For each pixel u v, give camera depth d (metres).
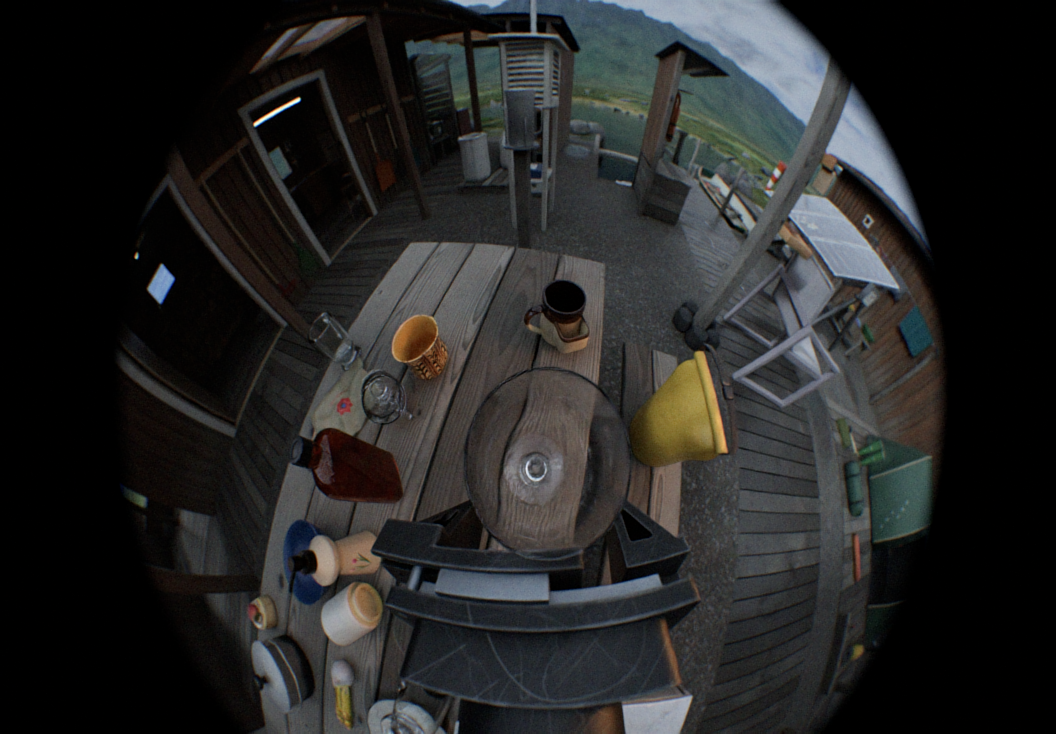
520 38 0.625
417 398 0.418
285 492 0.322
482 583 0.058
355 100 1.264
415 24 0.775
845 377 1.234
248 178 0.632
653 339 1.380
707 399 0.394
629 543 0.082
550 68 0.787
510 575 0.060
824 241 0.909
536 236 1.880
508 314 0.499
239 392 1.295
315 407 0.412
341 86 0.972
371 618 0.211
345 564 0.215
